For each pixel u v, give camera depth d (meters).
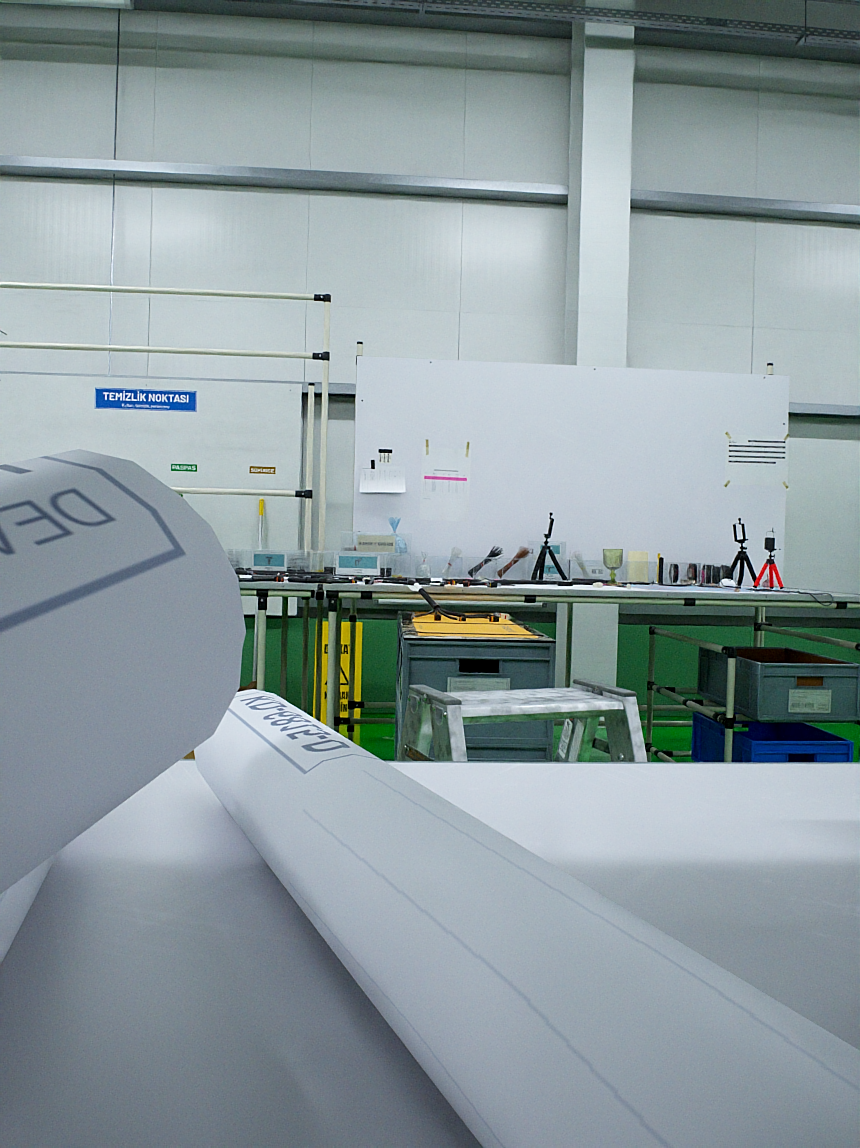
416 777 0.597
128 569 0.137
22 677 0.114
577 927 0.207
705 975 0.183
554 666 2.345
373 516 4.252
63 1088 0.244
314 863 0.309
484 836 0.270
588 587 3.526
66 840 0.132
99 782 0.129
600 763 0.653
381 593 3.220
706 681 3.765
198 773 0.591
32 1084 0.245
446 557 4.285
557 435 4.310
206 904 0.376
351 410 5.757
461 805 0.534
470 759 2.341
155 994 0.298
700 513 4.378
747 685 3.371
